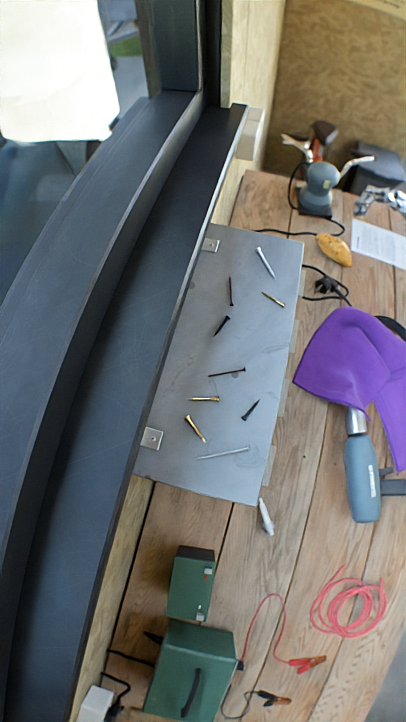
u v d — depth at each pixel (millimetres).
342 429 604
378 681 409
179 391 394
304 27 1038
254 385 394
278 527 547
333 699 405
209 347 412
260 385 394
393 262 734
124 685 436
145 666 455
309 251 746
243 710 411
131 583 517
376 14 826
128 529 451
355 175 1591
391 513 542
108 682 438
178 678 363
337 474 575
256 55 540
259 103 846
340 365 641
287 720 393
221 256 458
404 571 498
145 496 538
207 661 374
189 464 365
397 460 561
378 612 469
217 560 554
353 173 1645
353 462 532
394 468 572
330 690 415
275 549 533
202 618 414
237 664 401
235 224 777
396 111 1313
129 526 454
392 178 1470
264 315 425
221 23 293
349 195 816
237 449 366
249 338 414
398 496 552
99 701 333
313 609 488
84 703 316
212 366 403
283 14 931
